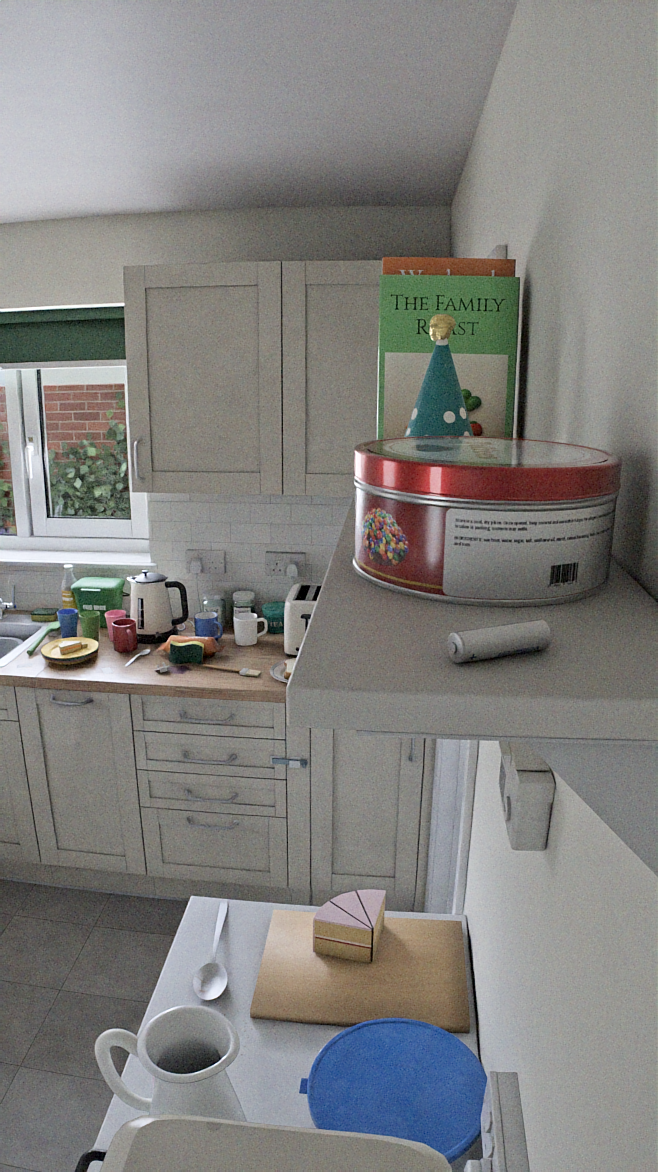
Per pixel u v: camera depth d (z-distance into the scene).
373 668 0.337
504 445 0.504
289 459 2.377
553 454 0.461
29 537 3.052
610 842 0.507
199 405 2.367
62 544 3.044
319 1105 0.871
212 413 2.370
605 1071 0.462
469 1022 1.085
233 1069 1.021
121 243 2.562
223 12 0.990
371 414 2.321
